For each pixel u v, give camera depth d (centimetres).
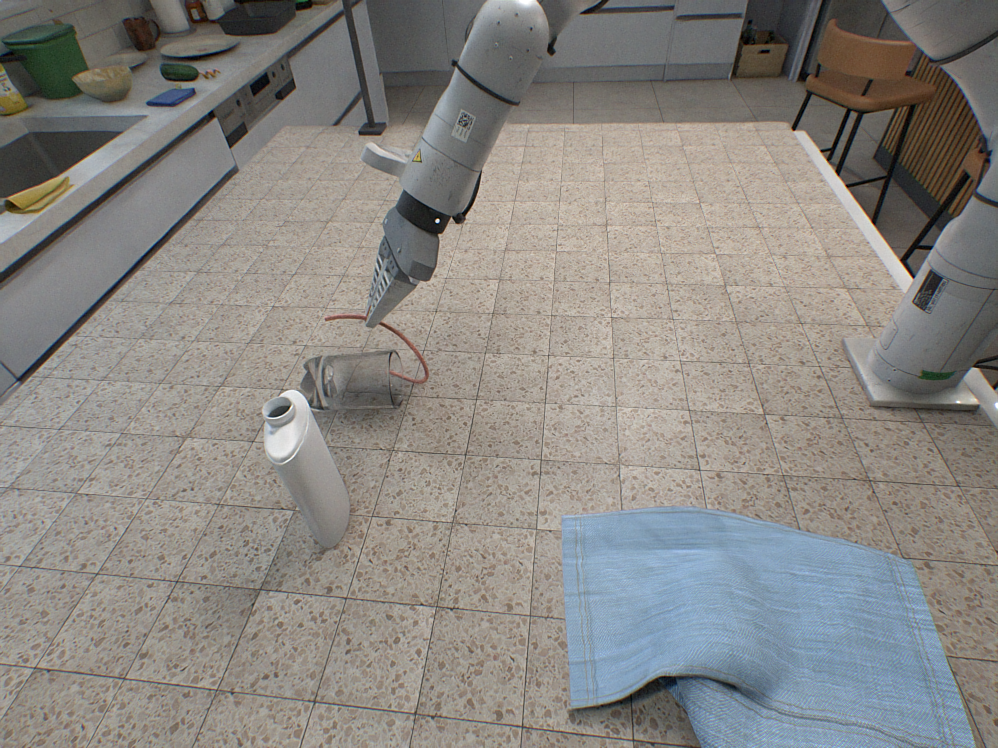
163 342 83.5
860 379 70.2
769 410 67.9
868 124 341.6
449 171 54.0
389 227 61.3
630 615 50.3
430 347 79.6
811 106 367.3
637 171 116.8
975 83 51.5
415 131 139.3
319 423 70.1
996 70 49.8
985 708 44.4
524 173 118.9
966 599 50.6
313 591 54.3
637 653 46.8
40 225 109.3
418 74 435.0
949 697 44.8
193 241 105.0
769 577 52.7
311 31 222.5
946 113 249.3
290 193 117.7
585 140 129.9
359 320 84.9
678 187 110.8
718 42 394.3
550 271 91.8
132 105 155.6
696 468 62.3
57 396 76.1
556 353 77.3
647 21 389.4
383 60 424.7
